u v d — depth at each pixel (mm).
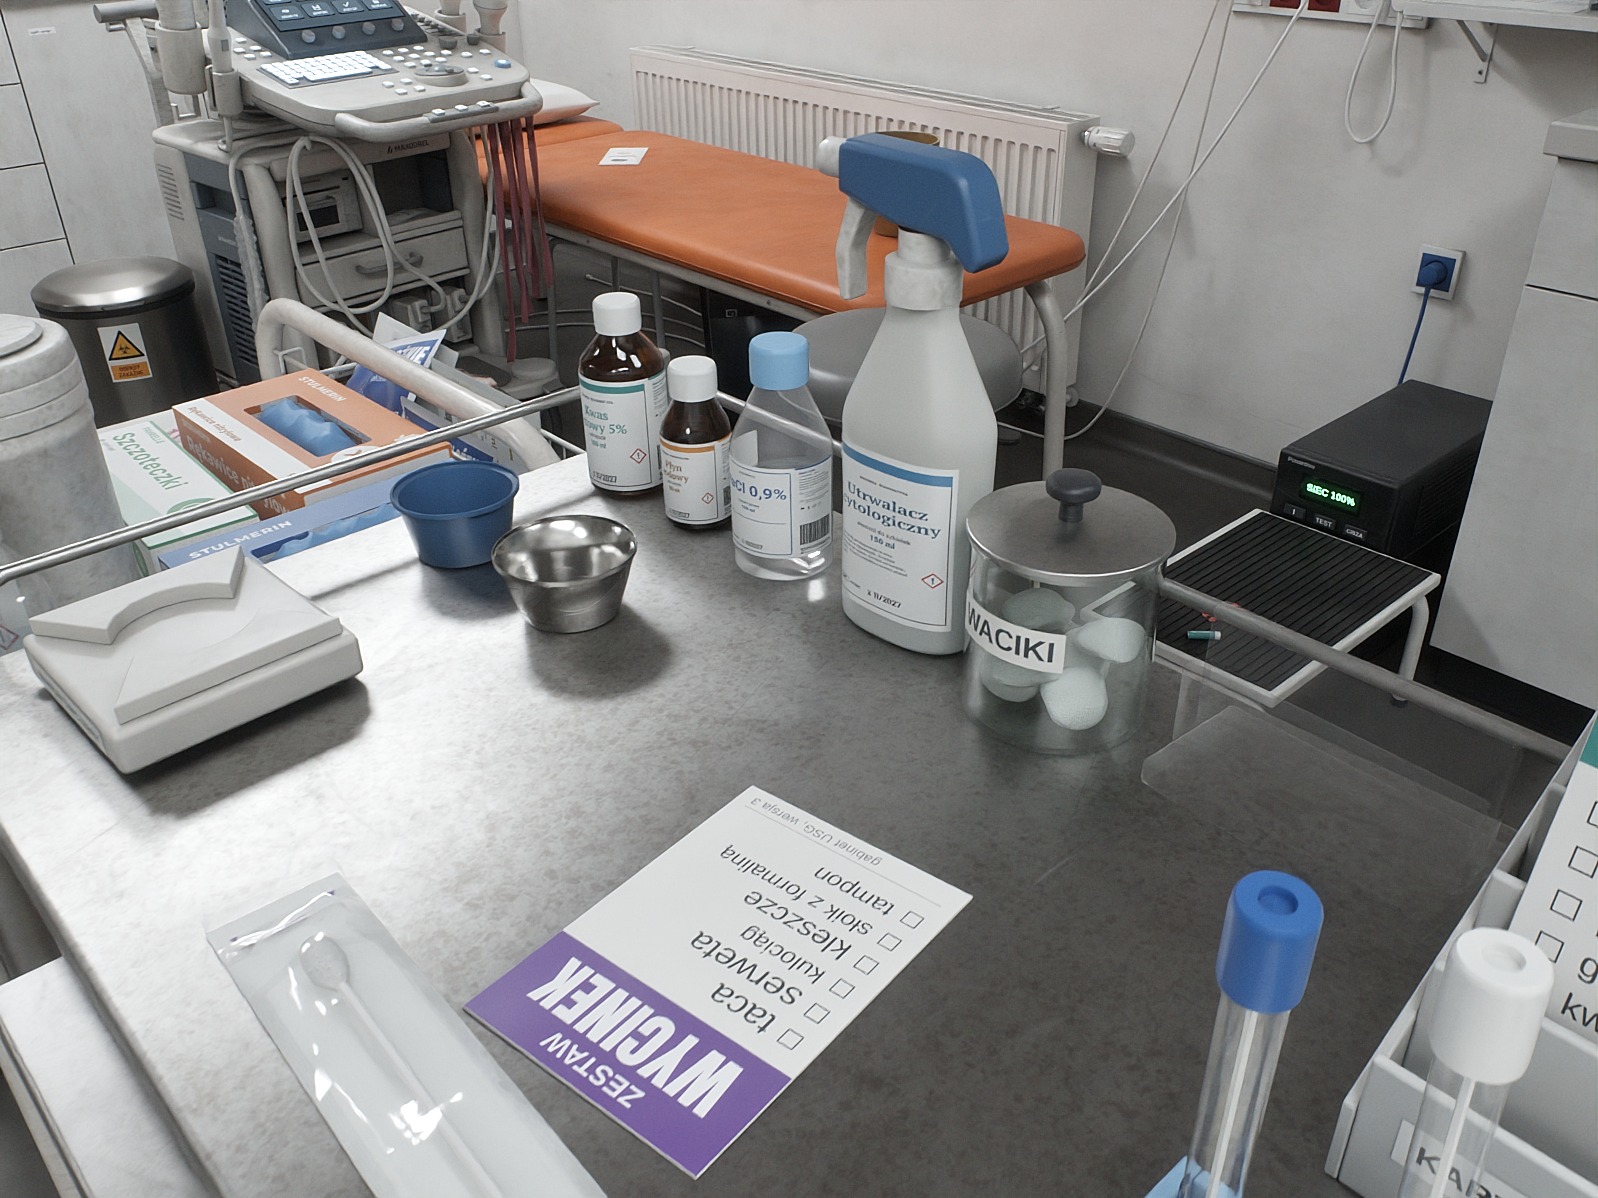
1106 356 2839
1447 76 2147
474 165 2710
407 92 2301
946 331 564
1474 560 1904
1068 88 2676
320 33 2403
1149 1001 445
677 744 571
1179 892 489
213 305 2751
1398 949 463
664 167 2856
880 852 508
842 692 602
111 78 3351
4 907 675
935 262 553
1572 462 1758
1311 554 1988
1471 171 2170
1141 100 2565
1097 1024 437
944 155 533
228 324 2740
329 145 2346
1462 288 2246
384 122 2265
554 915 484
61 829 530
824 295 2162
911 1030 436
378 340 1446
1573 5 1891
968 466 577
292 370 2603
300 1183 391
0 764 567
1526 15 1856
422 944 473
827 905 484
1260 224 2474
